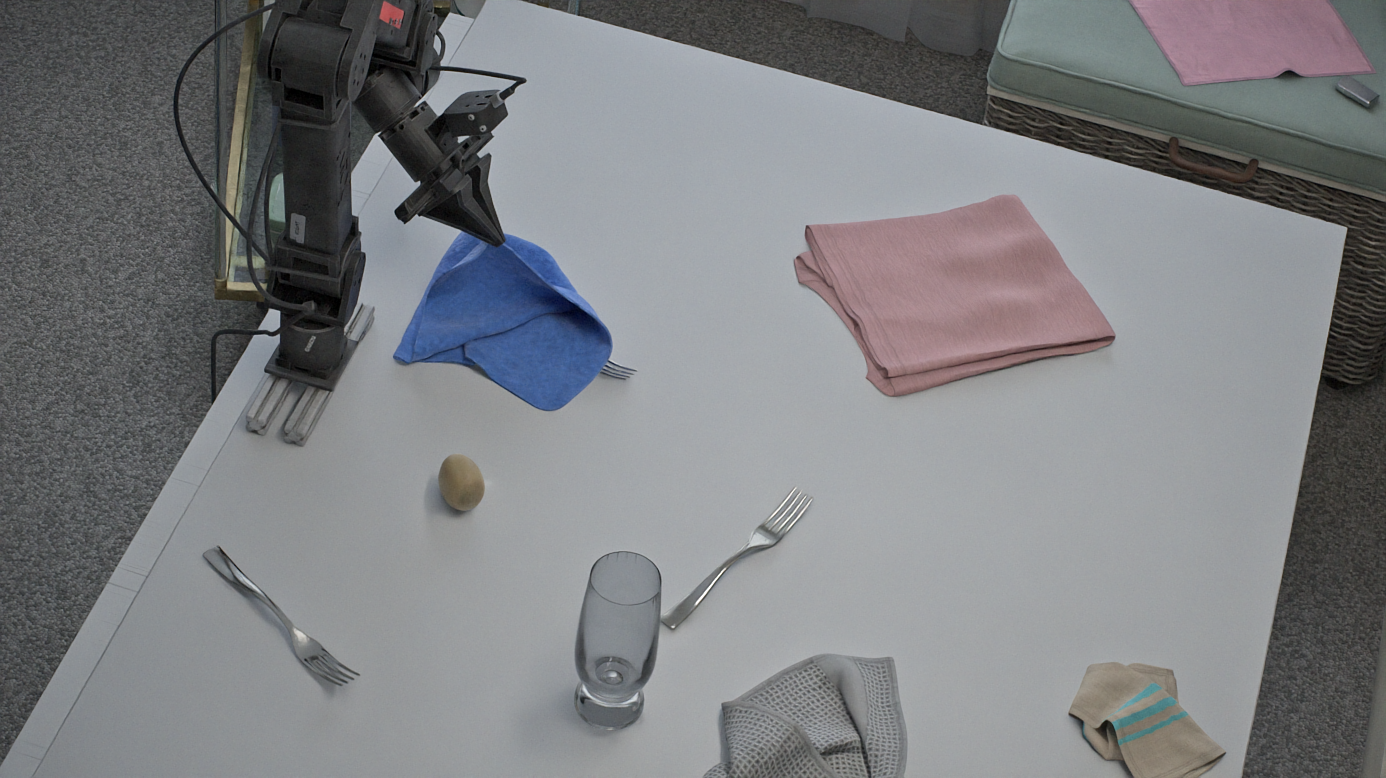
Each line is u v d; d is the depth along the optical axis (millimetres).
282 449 2699
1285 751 3574
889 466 2775
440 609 2583
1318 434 3990
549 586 2617
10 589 3521
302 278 2677
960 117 4397
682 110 3122
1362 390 4066
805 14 4537
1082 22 3855
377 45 2694
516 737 2490
